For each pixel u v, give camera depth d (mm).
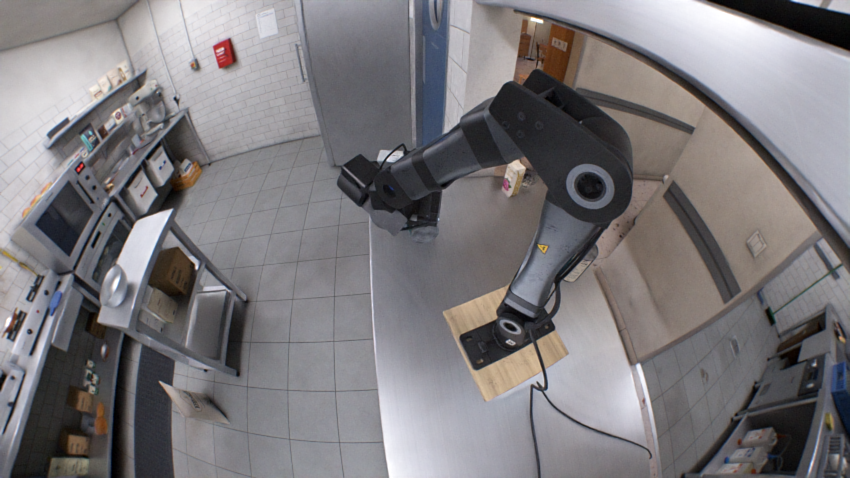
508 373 422
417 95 1534
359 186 410
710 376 996
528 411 387
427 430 375
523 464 324
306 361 1320
